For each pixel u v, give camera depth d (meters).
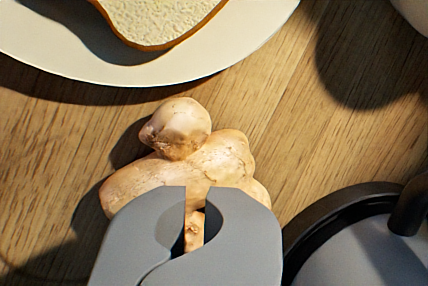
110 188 0.274
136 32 0.241
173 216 0.221
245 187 0.309
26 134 0.262
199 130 0.273
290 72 0.325
